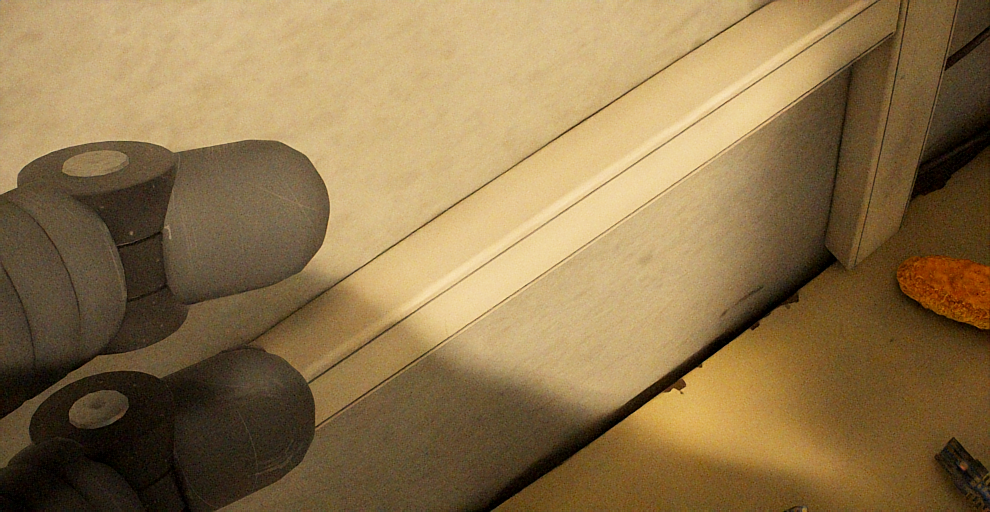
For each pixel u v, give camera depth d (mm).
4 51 157
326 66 208
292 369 124
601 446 443
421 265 262
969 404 412
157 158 108
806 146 373
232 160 112
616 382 436
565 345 377
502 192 268
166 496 109
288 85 205
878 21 289
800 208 415
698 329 447
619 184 271
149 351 241
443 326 273
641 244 352
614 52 261
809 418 428
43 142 177
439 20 217
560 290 342
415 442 365
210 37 184
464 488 427
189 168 109
